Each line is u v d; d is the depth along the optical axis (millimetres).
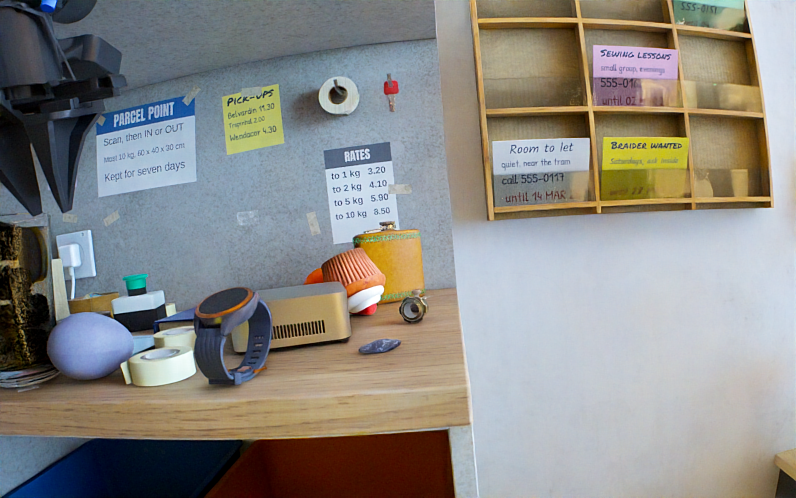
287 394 308
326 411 307
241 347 413
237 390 320
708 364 830
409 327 496
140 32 502
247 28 573
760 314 822
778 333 830
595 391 824
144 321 581
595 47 689
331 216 745
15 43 235
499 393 815
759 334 828
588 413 829
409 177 744
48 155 265
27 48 241
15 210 706
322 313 433
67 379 357
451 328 477
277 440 756
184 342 434
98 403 299
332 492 766
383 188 744
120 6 427
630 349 817
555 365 813
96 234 725
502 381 812
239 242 743
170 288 747
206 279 748
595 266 793
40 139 256
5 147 272
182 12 481
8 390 325
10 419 297
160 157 714
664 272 800
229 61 680
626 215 783
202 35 561
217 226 737
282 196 737
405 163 740
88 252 719
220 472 661
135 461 744
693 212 788
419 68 719
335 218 746
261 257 749
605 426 835
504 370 810
